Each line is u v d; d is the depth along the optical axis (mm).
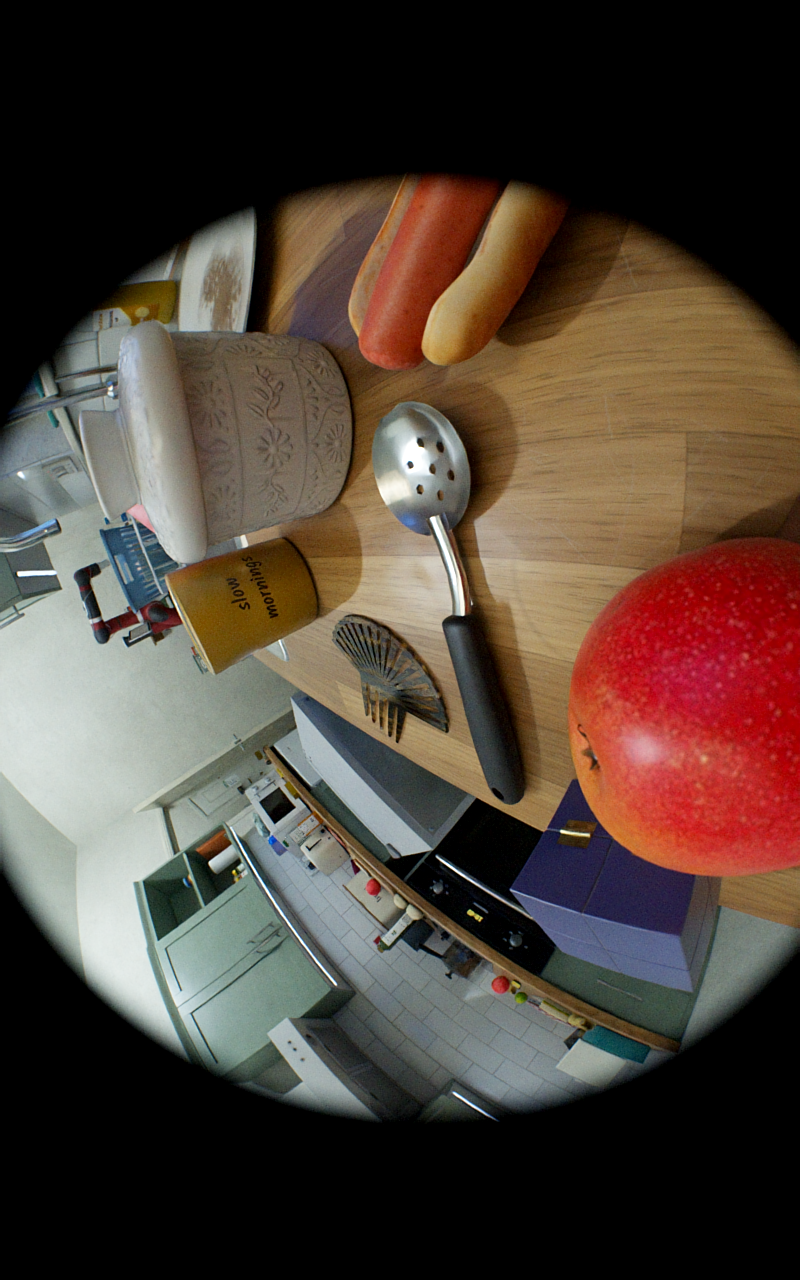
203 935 986
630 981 559
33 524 660
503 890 933
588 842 99
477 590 126
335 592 205
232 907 1141
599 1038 450
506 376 75
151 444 66
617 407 62
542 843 112
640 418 60
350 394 115
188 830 3123
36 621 1338
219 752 2009
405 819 584
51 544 1073
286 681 3217
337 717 693
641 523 74
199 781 2301
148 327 51
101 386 228
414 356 62
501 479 96
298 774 1680
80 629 1626
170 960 833
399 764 660
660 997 478
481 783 198
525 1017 798
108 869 1469
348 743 660
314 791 1501
